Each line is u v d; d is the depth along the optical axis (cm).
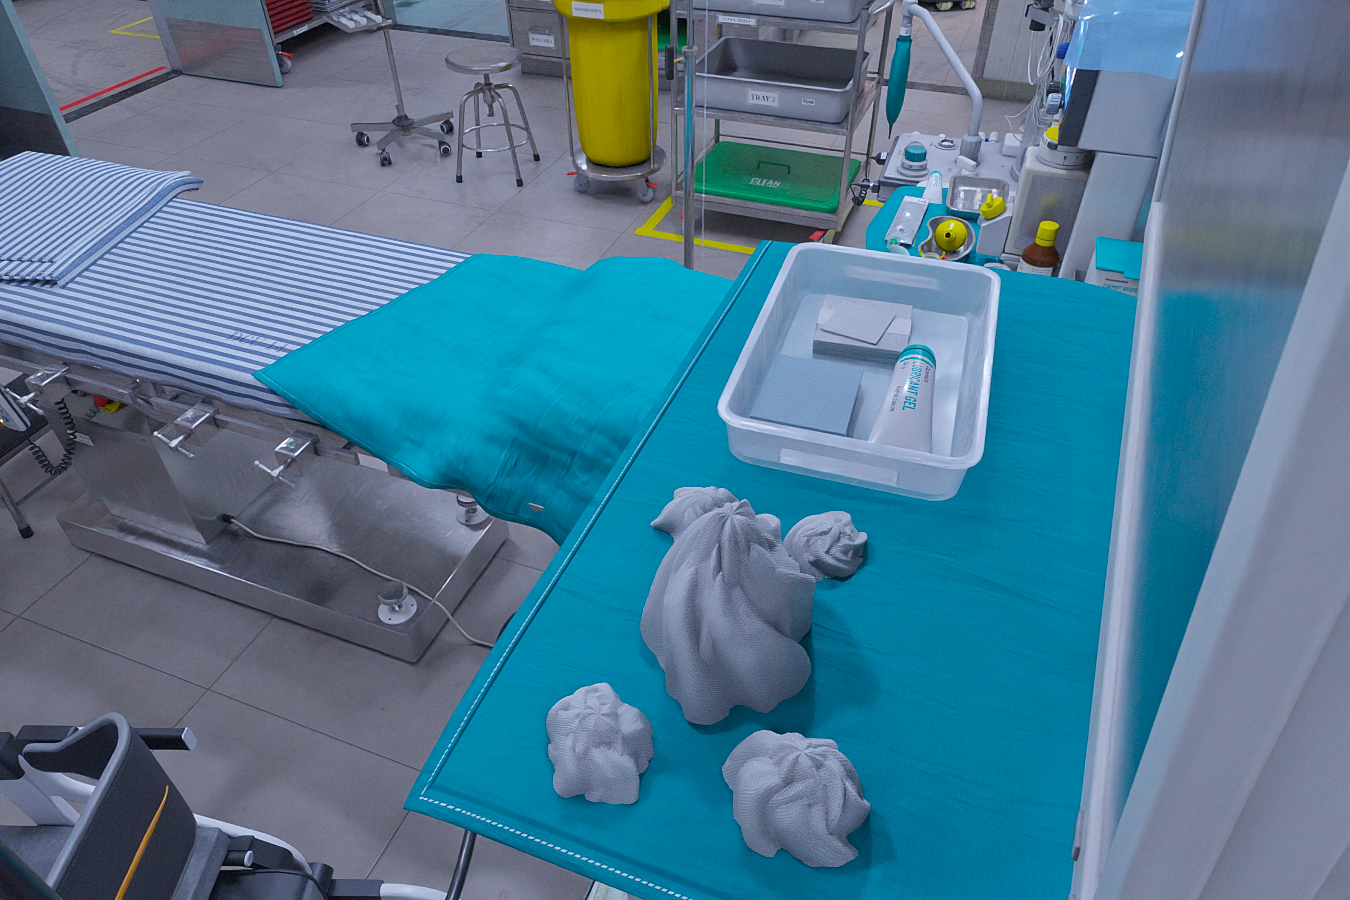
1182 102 62.9
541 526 146.1
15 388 258.5
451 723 48.4
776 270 84.3
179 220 203.9
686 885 41.6
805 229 376.8
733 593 45.6
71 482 262.1
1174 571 25.7
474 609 224.7
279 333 168.1
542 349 146.7
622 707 46.2
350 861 177.0
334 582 215.8
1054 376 71.3
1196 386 28.4
